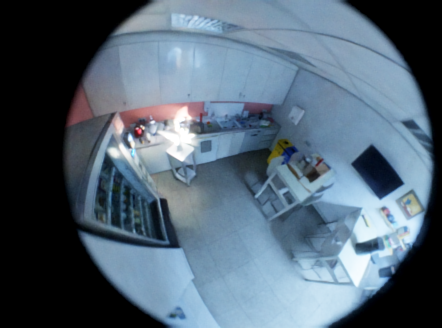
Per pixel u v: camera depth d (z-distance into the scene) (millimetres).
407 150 895
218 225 1923
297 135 2801
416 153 762
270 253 1777
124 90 1010
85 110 676
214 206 2146
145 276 361
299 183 1636
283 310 1032
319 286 1369
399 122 631
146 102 1343
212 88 1786
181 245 1497
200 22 572
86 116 713
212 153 2639
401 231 861
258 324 822
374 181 1392
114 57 630
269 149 3801
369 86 541
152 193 1221
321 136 2267
